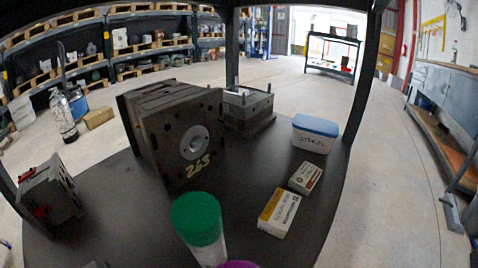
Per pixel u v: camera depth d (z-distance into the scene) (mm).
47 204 210
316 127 583
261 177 500
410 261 271
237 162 560
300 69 3619
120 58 2555
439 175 605
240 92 742
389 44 3743
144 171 497
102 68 2708
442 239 247
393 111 1663
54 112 754
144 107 347
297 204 359
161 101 377
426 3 1208
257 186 468
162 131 350
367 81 513
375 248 393
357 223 515
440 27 938
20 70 1033
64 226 242
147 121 312
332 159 566
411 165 763
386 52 3944
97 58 2291
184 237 169
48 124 1208
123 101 459
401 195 580
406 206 511
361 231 478
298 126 588
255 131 700
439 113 1247
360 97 556
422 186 583
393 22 3299
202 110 432
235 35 832
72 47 1946
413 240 344
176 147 398
